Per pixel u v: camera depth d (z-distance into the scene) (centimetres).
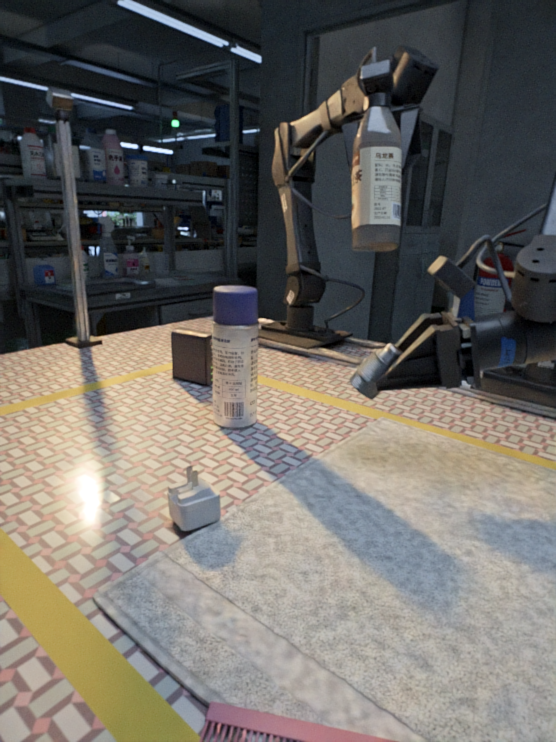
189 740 27.4
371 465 57.9
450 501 51.0
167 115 1114.0
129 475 54.8
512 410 77.6
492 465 58.9
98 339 108.2
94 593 37.2
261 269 311.9
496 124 209.7
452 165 501.3
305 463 57.9
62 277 210.7
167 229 236.3
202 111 964.0
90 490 51.7
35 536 44.1
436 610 36.6
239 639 33.6
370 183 65.3
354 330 374.9
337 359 99.7
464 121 484.7
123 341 111.7
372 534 45.2
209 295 204.4
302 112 270.5
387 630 34.7
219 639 33.5
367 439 64.8
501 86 205.3
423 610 36.6
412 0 219.4
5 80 588.1
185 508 43.9
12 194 172.5
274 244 300.7
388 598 37.6
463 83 477.5
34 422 67.7
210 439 64.3
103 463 57.3
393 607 36.8
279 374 91.8
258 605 36.5
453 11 439.2
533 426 71.7
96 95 673.4
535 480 55.7
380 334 393.0
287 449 62.2
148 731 27.8
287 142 101.4
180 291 191.4
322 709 28.9
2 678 30.7
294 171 100.0
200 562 40.9
